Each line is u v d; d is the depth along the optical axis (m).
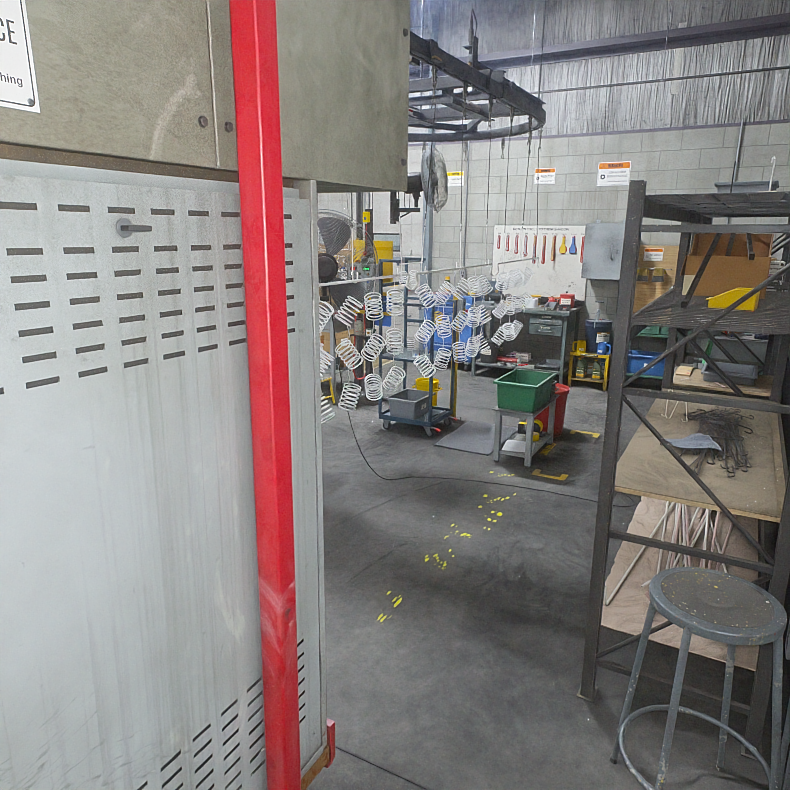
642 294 7.492
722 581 1.969
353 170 1.477
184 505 1.116
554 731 2.381
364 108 1.485
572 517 4.137
